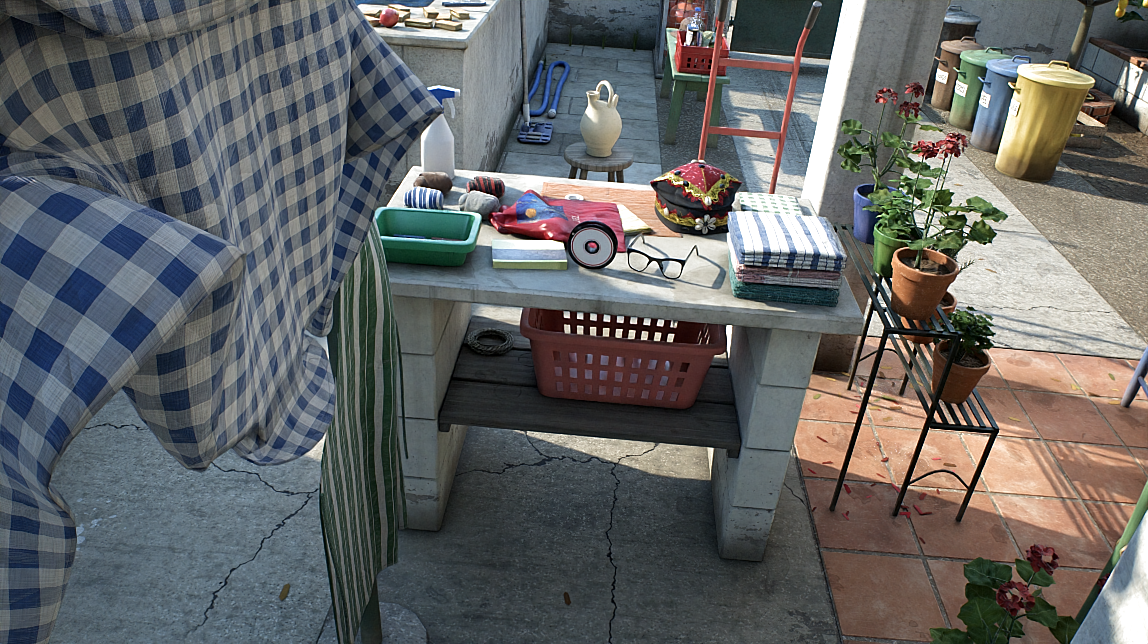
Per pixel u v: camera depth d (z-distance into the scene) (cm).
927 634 202.0
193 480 232.3
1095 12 662.9
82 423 33.0
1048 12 665.9
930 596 212.4
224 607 196.4
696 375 202.7
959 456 262.3
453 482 238.7
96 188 35.8
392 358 147.4
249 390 56.1
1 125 32.5
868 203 239.0
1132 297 365.7
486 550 217.4
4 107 32.5
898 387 293.6
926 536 231.0
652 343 195.6
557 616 200.7
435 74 326.9
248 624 192.8
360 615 165.0
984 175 490.8
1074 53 606.5
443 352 203.5
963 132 562.5
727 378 224.0
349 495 148.4
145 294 33.8
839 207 267.5
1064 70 463.6
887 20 237.1
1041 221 435.0
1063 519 239.7
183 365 39.5
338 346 131.2
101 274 32.9
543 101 548.1
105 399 33.1
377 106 71.8
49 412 32.6
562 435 259.8
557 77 613.1
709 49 463.2
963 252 394.9
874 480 250.1
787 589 212.0
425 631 192.1
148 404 39.3
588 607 203.6
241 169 54.3
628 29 697.9
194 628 190.7
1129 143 570.2
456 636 193.9
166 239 35.0
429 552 215.6
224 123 51.6
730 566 217.7
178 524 217.8
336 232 85.7
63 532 39.4
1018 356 316.5
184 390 39.9
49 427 32.7
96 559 205.7
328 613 197.4
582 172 351.3
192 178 44.5
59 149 35.1
